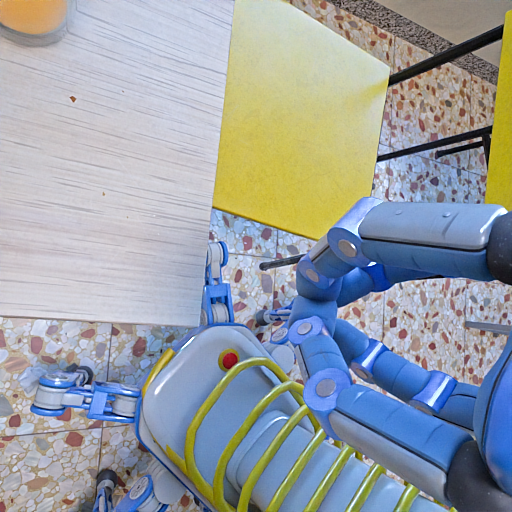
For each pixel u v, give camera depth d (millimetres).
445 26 1441
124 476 990
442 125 1619
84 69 290
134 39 308
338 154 761
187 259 321
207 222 331
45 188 275
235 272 1156
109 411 747
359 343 200
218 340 821
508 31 639
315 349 155
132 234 302
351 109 782
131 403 761
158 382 749
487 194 603
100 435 968
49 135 278
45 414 691
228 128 654
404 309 1474
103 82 296
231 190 652
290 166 708
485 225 100
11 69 269
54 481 917
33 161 273
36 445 904
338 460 590
